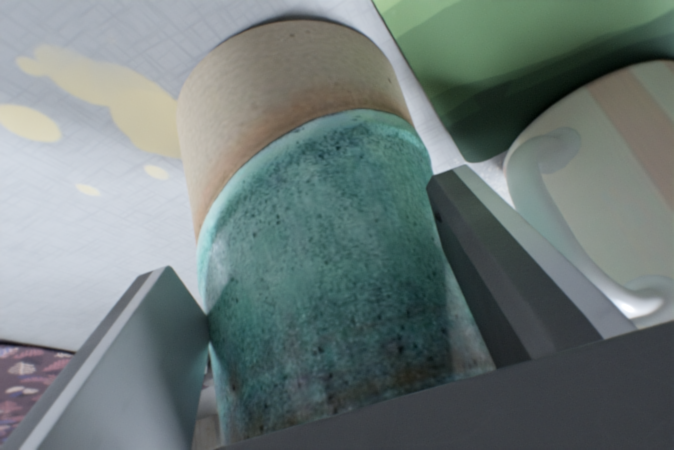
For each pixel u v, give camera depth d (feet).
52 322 0.796
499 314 0.166
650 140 0.489
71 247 0.614
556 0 0.437
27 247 0.590
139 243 0.646
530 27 0.458
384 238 0.293
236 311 0.295
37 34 0.355
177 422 0.259
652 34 0.513
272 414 0.253
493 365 0.278
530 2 0.431
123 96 0.421
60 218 0.555
